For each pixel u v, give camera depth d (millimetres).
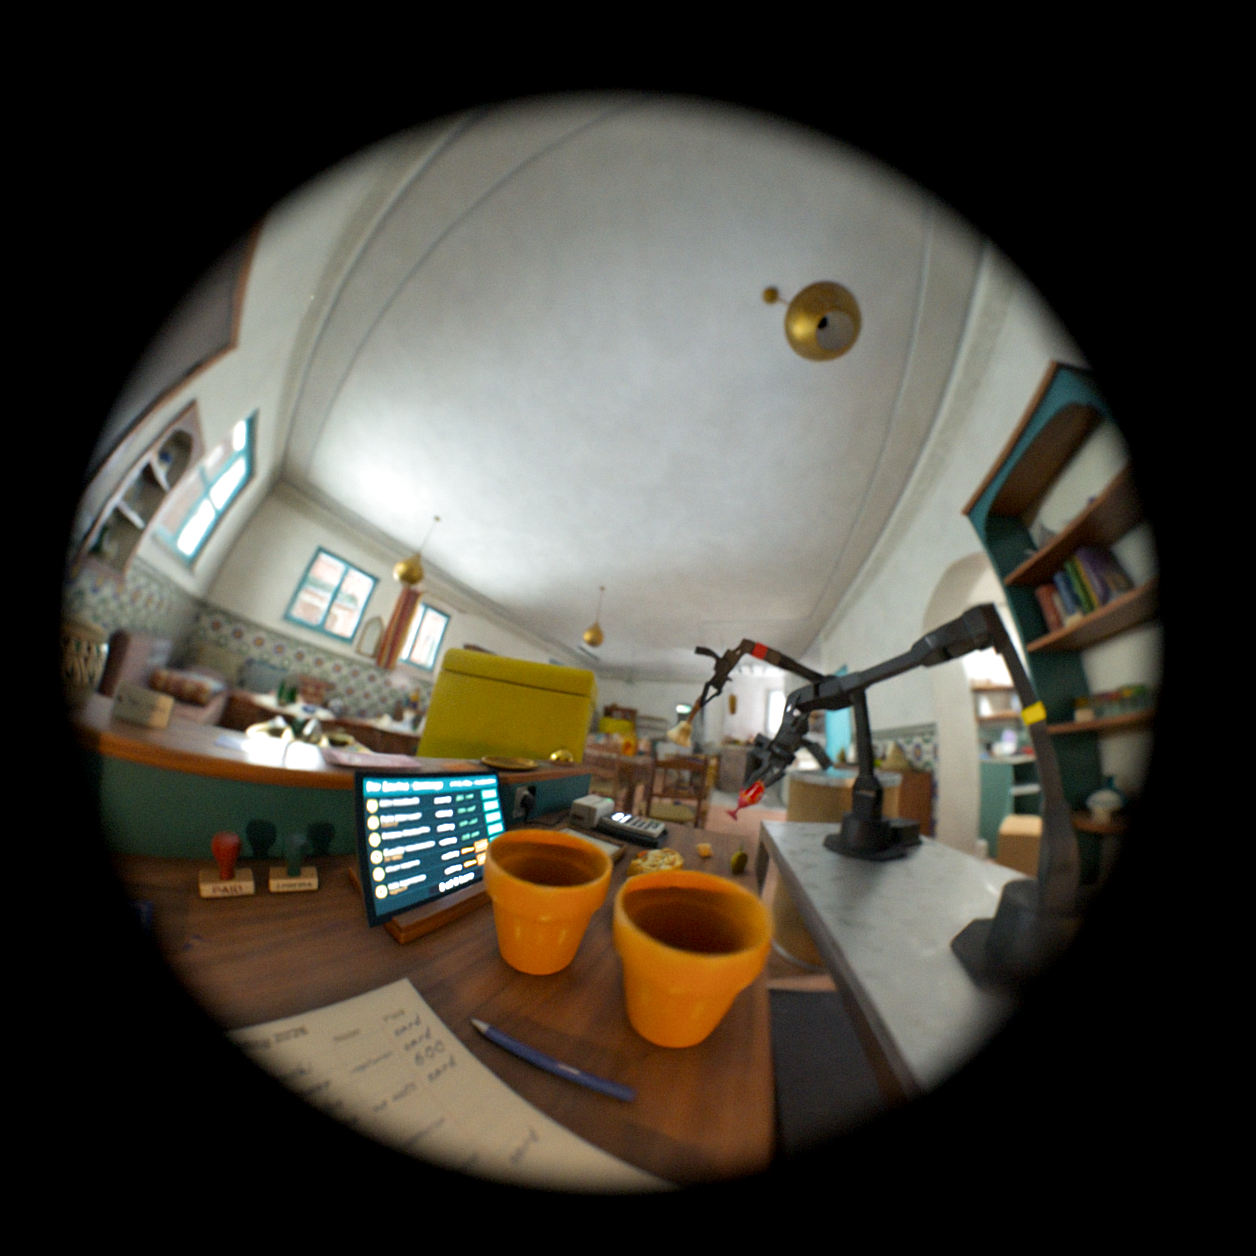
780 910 849
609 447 1747
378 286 582
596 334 1010
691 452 1677
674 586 3502
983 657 1531
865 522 1758
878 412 976
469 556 3432
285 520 1956
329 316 625
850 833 445
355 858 244
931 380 644
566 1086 60
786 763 471
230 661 1460
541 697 1193
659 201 376
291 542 2065
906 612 1542
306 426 1311
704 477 1862
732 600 3573
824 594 2912
